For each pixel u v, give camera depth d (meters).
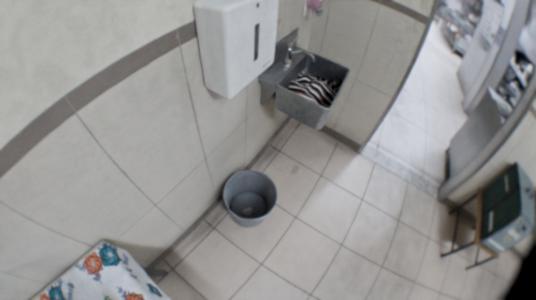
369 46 1.032
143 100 0.499
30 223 0.322
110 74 0.395
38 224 0.344
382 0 0.813
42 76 0.276
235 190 1.338
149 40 0.434
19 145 0.272
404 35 0.824
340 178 1.404
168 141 0.650
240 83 0.612
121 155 0.514
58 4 0.245
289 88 0.991
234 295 0.913
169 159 0.697
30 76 0.256
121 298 0.414
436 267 0.644
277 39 0.931
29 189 0.310
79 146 0.397
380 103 1.172
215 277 1.005
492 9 0.895
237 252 1.117
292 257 1.054
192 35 0.527
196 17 0.488
